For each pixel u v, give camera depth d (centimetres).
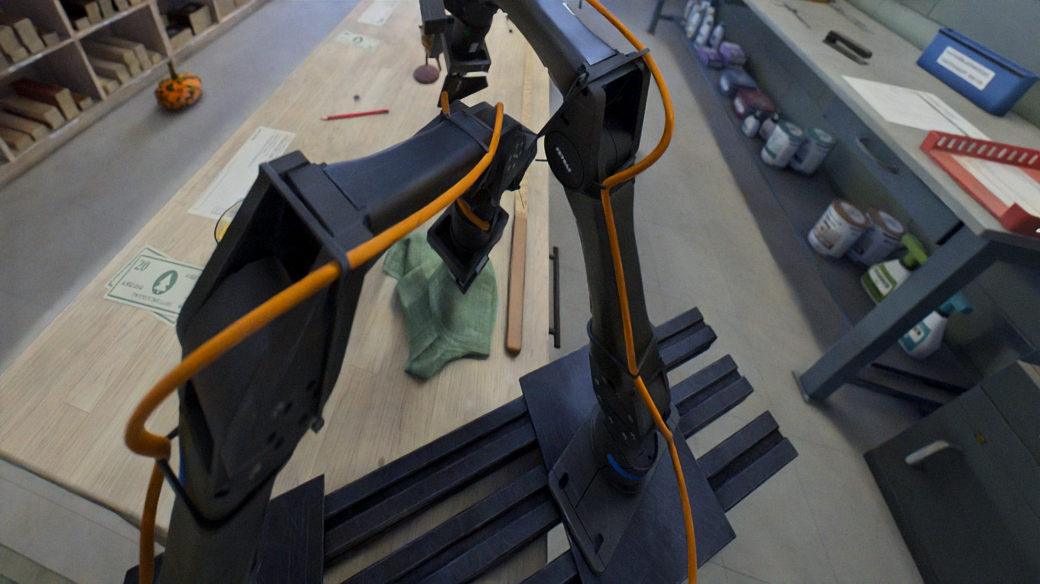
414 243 64.3
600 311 38.1
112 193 166.0
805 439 116.3
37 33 172.9
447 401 49.8
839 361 115.3
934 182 92.2
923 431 100.1
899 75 130.6
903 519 101.7
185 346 20.3
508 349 54.3
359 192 23.0
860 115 113.9
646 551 38.1
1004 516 83.3
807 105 199.3
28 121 177.2
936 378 115.2
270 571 35.5
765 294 151.4
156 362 50.9
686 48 308.4
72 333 52.8
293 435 19.9
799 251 167.9
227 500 19.1
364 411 48.4
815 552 98.3
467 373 52.4
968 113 115.2
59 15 175.1
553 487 40.6
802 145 177.5
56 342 51.8
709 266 159.1
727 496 42.0
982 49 121.8
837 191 174.7
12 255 142.3
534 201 75.9
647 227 172.0
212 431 18.1
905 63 137.9
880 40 151.9
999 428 86.1
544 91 105.4
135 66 214.7
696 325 56.6
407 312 56.3
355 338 54.8
